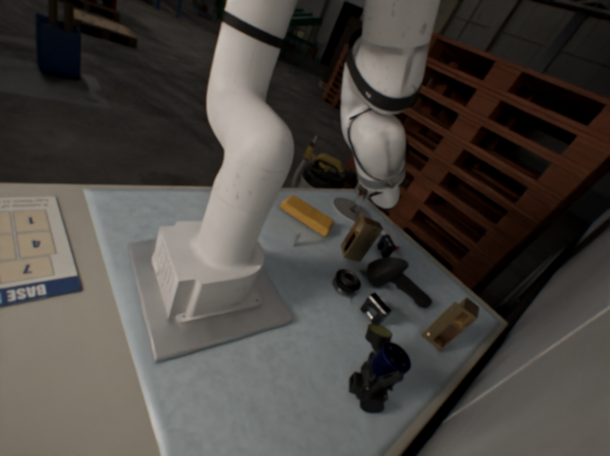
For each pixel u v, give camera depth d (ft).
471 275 5.552
